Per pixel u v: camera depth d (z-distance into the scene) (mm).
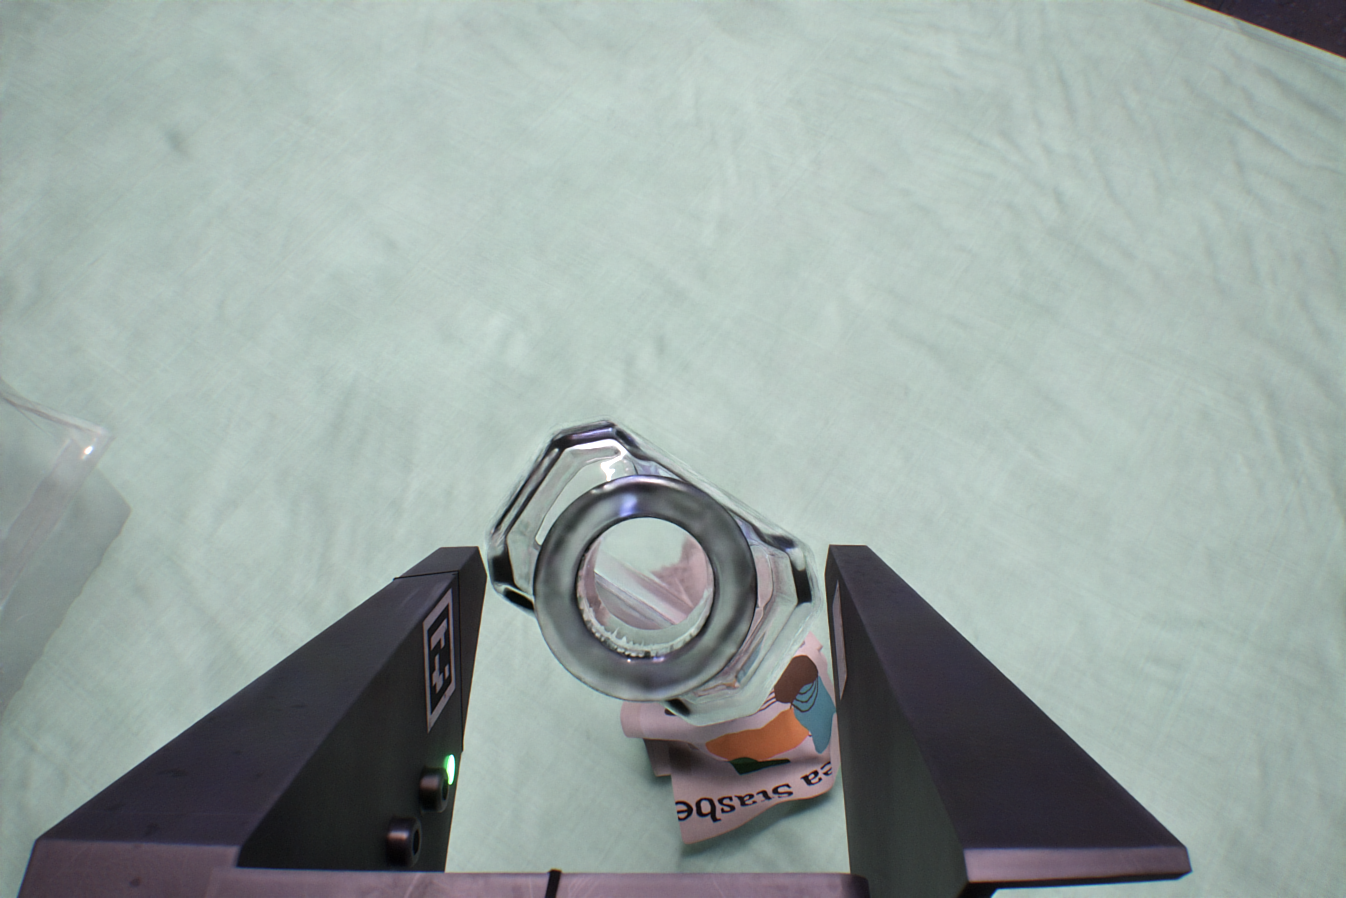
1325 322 443
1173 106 513
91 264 523
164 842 89
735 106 539
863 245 486
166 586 427
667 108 543
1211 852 343
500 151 538
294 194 535
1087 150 503
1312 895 332
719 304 476
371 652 133
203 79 588
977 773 101
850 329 462
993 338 453
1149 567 395
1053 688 375
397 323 486
